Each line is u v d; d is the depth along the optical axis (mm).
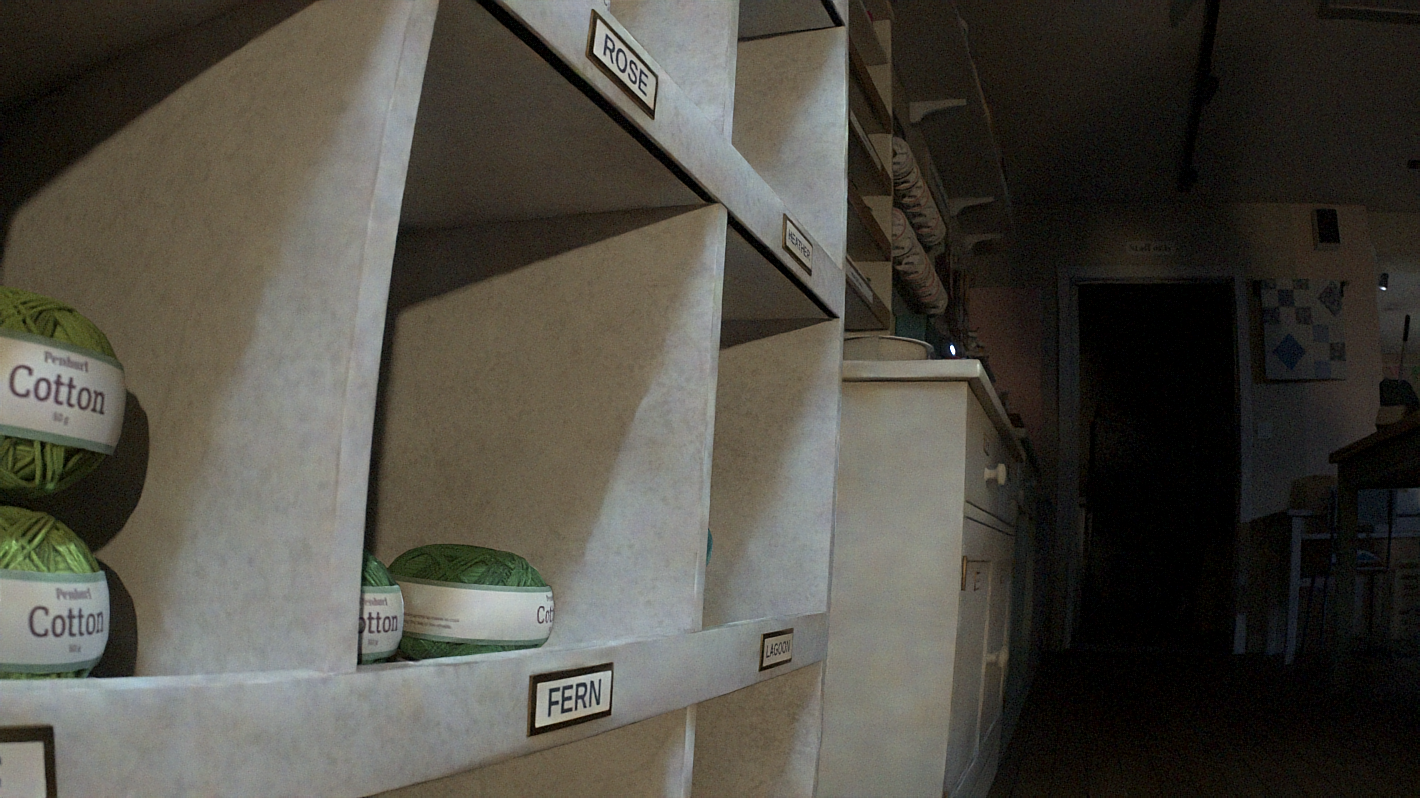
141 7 363
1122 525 8096
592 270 643
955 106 3337
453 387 671
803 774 841
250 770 253
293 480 308
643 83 501
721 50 635
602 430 620
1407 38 2820
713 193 602
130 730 213
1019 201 5232
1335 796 1522
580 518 616
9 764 173
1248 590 4454
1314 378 4427
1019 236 5257
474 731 363
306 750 276
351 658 302
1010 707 2377
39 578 246
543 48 421
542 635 532
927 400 1200
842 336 907
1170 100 3780
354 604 305
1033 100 3996
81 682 206
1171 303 6924
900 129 3132
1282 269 4639
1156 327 7687
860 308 2108
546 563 620
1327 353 4419
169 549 330
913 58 3063
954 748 1241
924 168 3652
